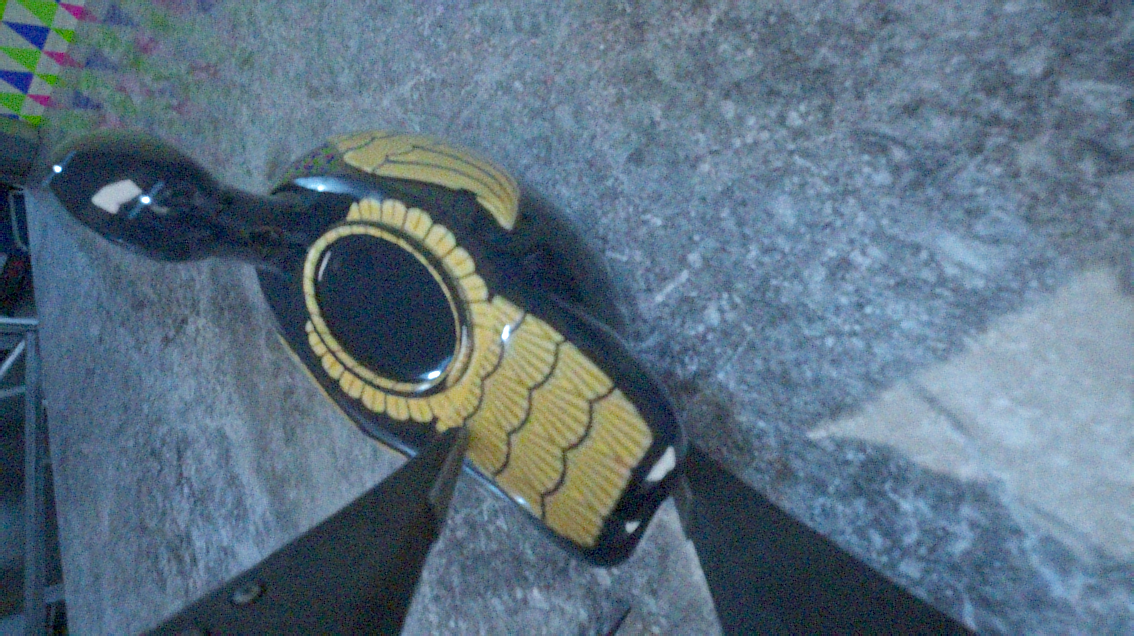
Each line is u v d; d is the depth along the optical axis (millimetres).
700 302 152
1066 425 107
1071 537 105
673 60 163
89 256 472
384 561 75
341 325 154
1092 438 105
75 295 486
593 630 163
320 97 276
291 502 261
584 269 132
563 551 109
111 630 375
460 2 221
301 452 260
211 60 357
